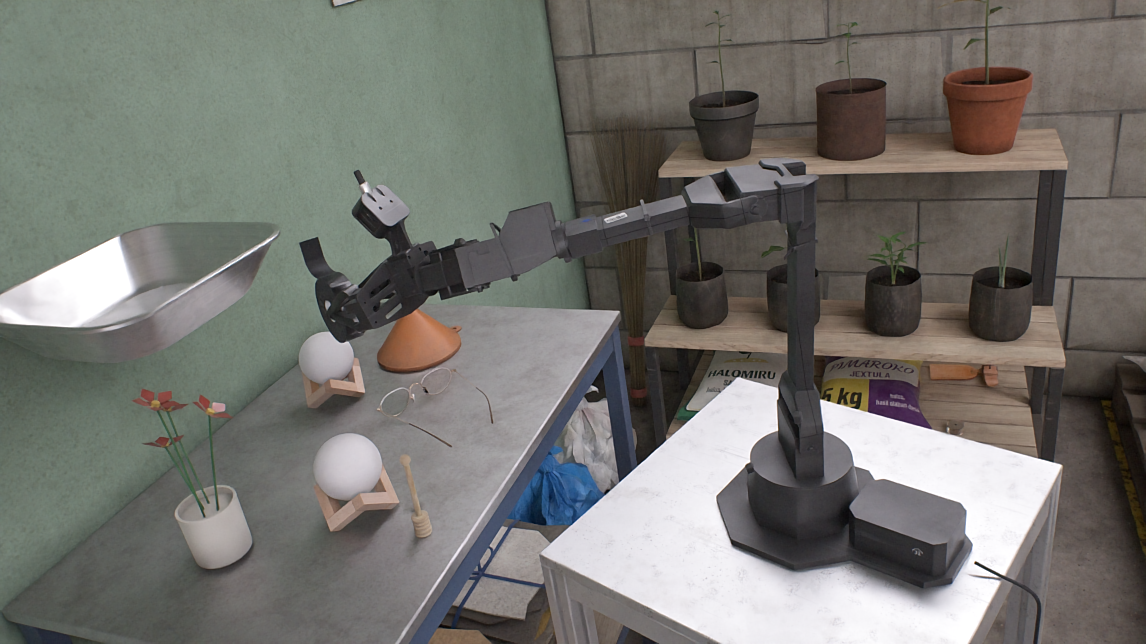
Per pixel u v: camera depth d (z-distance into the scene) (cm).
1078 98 205.1
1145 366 212.2
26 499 104.3
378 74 167.9
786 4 217.2
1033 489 108.9
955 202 225.1
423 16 182.0
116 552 108.0
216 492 100.1
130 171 116.5
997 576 97.1
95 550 108.9
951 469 114.4
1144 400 211.1
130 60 115.9
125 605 99.0
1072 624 171.5
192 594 99.2
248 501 114.0
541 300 242.5
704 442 127.0
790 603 97.6
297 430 128.4
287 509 111.3
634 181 242.3
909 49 212.5
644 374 259.2
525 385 131.2
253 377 139.2
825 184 234.2
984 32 205.5
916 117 219.1
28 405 104.2
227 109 132.2
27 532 104.6
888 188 229.2
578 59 241.5
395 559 99.9
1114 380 232.2
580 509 195.3
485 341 146.0
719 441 126.7
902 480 113.7
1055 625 171.8
